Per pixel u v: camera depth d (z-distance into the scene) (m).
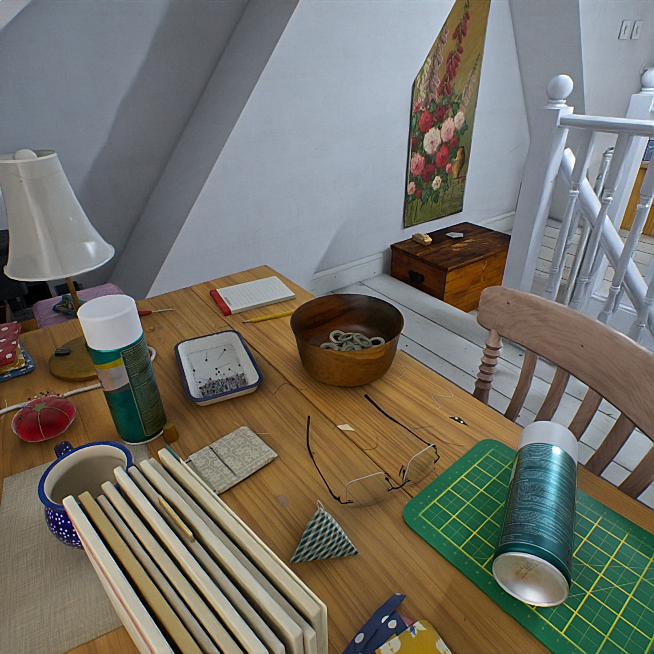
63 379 0.694
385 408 0.628
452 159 2.680
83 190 1.639
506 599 0.404
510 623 0.389
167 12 1.566
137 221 1.789
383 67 1.710
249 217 1.640
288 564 0.439
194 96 1.727
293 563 0.440
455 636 0.382
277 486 0.518
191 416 0.623
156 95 1.650
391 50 1.700
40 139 1.504
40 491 0.420
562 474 0.446
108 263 1.794
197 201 1.504
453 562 0.434
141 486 0.342
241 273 1.029
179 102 1.705
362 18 1.579
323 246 1.897
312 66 1.544
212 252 1.611
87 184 1.638
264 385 0.678
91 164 1.620
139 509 0.327
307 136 1.643
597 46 2.436
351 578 0.426
